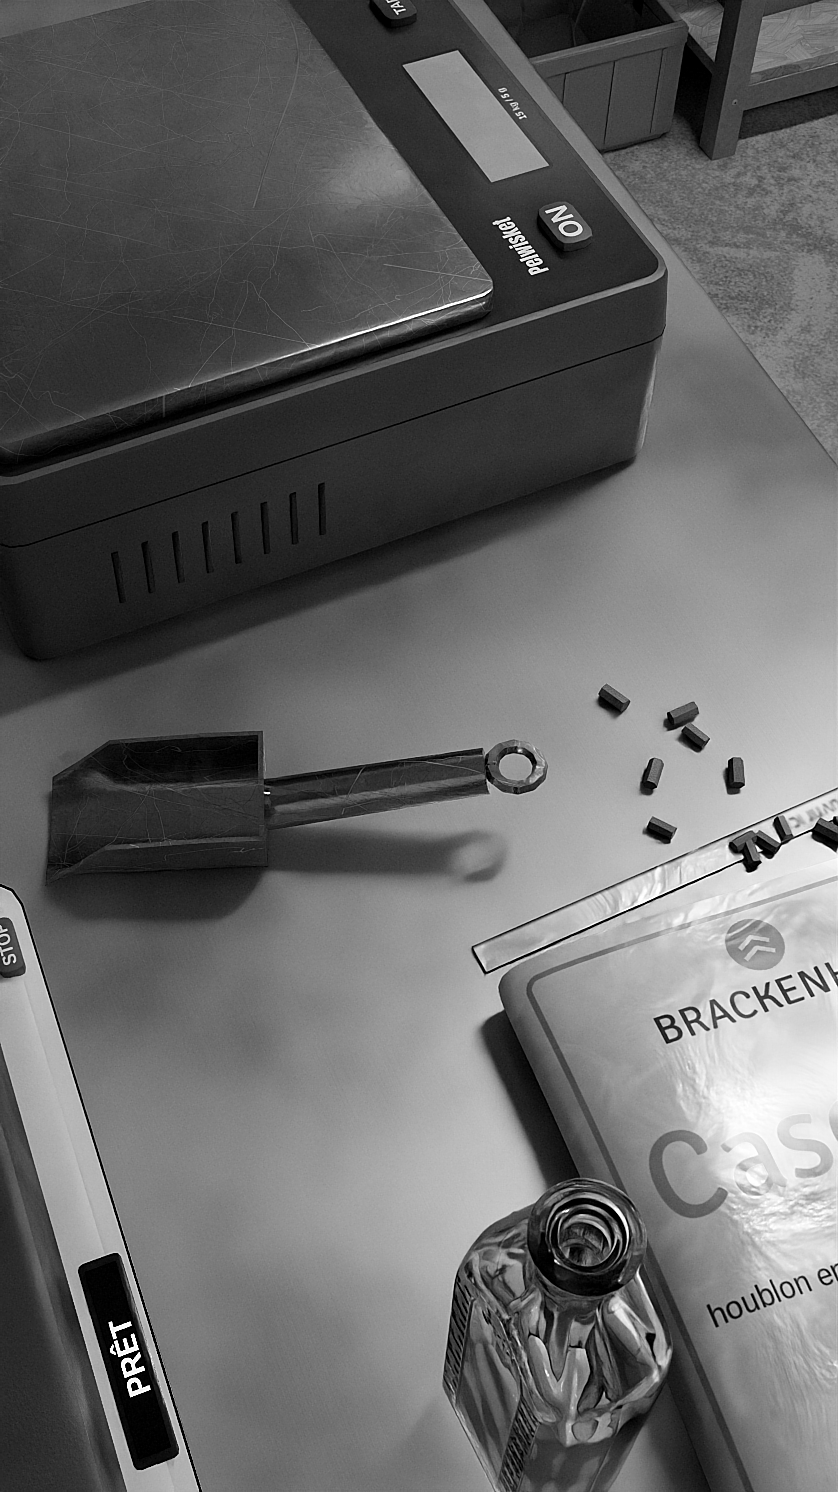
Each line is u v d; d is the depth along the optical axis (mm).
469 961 671
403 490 758
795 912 646
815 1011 620
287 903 684
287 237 720
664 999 624
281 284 704
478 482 777
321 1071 645
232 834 698
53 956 669
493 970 669
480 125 783
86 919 678
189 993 661
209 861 674
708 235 2244
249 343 684
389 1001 661
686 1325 564
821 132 2366
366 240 719
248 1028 654
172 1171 622
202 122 760
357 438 719
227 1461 568
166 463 684
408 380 708
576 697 742
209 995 661
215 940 674
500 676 747
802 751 729
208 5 808
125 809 703
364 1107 637
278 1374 584
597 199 756
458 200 754
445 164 767
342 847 698
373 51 812
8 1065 596
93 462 668
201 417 679
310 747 725
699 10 2312
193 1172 622
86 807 703
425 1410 578
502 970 669
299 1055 648
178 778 705
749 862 695
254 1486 564
